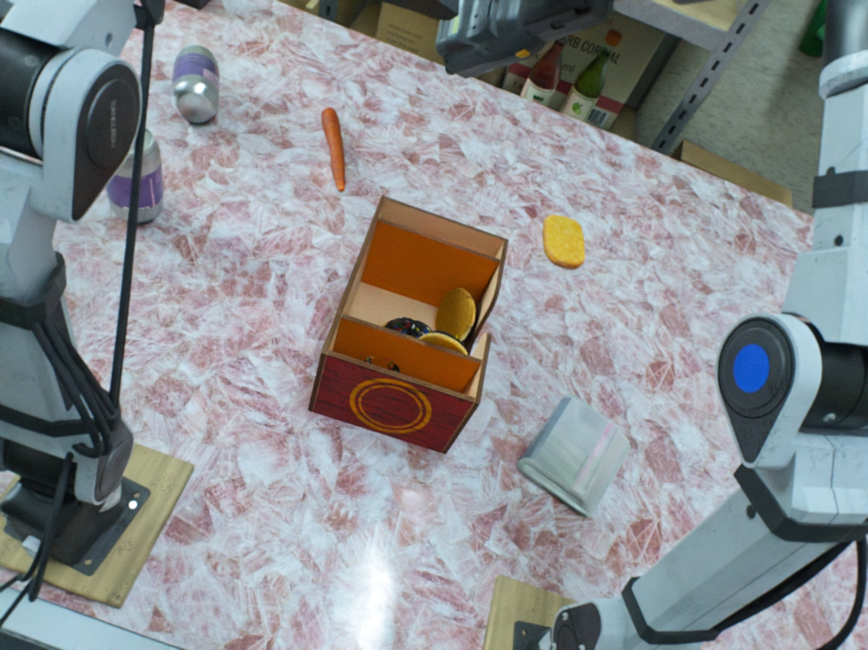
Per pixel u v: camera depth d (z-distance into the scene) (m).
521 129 1.135
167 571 0.579
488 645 0.603
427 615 0.617
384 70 1.130
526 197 1.027
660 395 0.859
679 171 1.194
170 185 0.846
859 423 0.338
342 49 1.135
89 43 0.297
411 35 1.430
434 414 0.661
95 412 0.357
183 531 0.603
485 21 0.560
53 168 0.290
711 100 1.696
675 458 0.805
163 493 0.605
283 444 0.680
